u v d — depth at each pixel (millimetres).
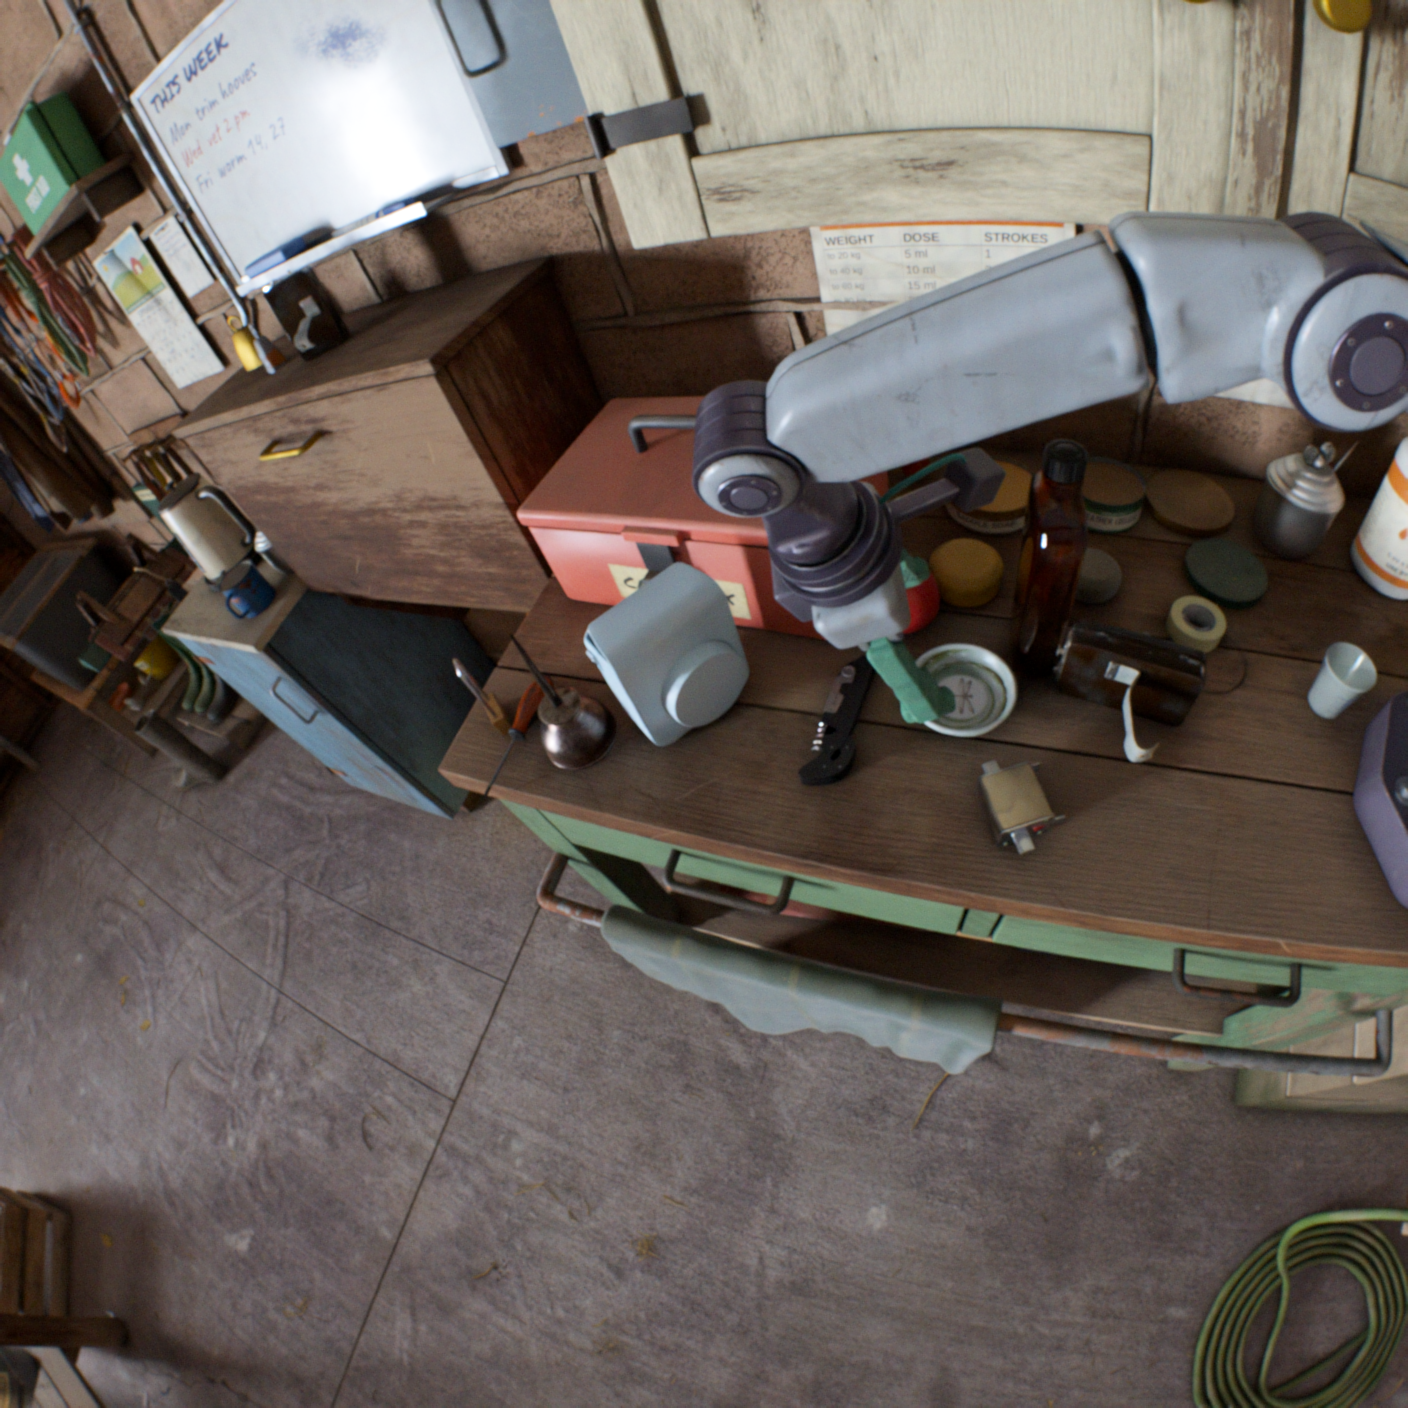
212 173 671
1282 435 567
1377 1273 561
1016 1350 751
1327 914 364
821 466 261
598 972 1381
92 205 644
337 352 729
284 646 1129
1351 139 187
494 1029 1351
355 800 1850
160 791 2144
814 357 232
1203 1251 746
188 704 2239
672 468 633
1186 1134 886
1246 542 576
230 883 1783
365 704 1334
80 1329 809
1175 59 208
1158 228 154
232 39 485
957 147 305
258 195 699
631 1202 1076
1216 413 589
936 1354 786
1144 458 676
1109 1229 835
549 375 777
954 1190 961
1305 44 161
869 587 330
